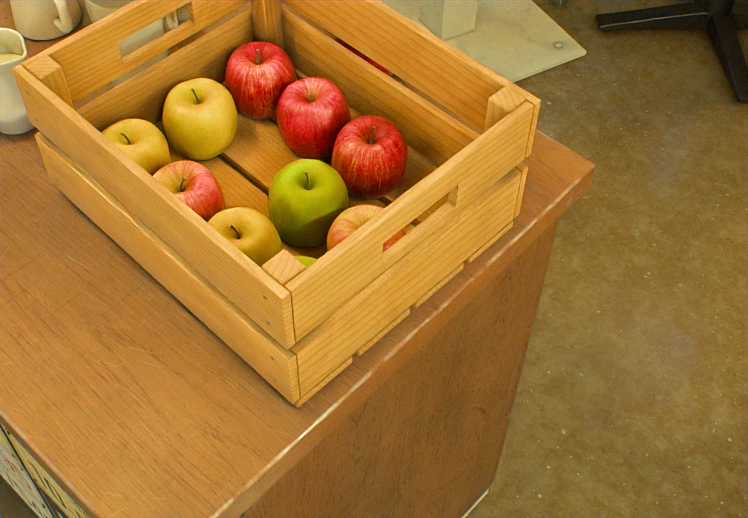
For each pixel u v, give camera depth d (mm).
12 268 938
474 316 1027
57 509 1248
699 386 1804
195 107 970
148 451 816
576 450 1721
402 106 985
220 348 882
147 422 834
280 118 987
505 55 2378
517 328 1176
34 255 948
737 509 1648
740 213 2074
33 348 880
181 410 841
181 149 993
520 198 938
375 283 822
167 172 915
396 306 867
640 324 1892
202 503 787
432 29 2419
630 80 2341
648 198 2100
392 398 974
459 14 2371
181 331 893
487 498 1664
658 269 1978
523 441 1733
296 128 976
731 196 2105
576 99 2298
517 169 906
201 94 992
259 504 863
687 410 1772
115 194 853
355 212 883
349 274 765
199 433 827
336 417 860
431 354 990
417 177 999
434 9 2369
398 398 988
